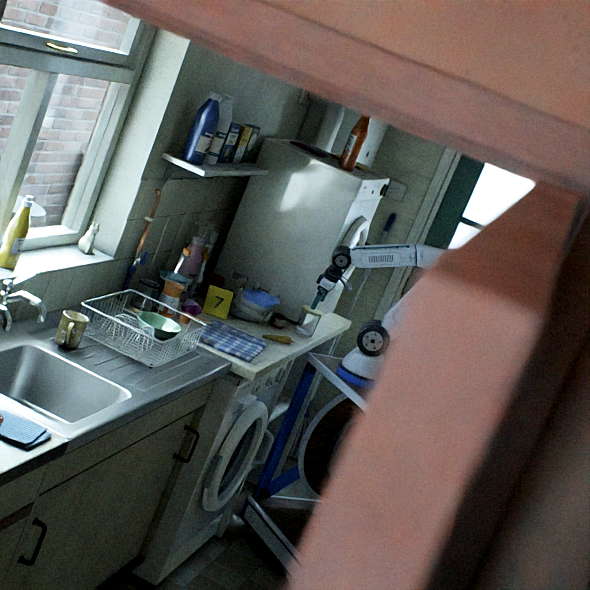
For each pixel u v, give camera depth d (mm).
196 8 1196
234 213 4962
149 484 3830
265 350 4197
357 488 370
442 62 1138
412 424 363
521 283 403
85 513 3289
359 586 374
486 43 1124
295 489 5486
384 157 5768
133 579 4149
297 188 4629
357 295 5789
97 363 3419
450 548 1174
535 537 1160
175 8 1205
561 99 1108
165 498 4030
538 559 1161
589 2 1092
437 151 5685
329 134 5135
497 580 1176
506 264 436
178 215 4354
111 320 3863
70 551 3313
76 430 2897
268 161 4654
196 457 4026
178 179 4198
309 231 4632
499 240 502
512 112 1109
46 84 3329
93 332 3682
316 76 1168
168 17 1221
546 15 1105
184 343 3718
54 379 3352
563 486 1146
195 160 3993
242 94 4451
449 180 5681
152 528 4057
